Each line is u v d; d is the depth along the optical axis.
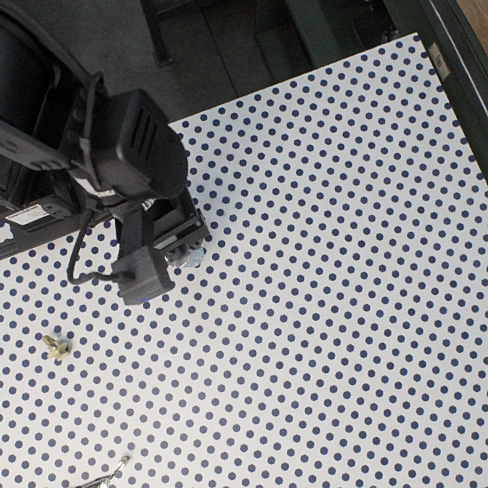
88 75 0.180
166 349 0.459
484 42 0.458
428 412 0.451
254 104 0.488
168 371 0.457
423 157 0.480
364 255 0.469
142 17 1.402
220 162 0.481
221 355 0.458
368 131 0.484
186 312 0.463
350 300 0.464
